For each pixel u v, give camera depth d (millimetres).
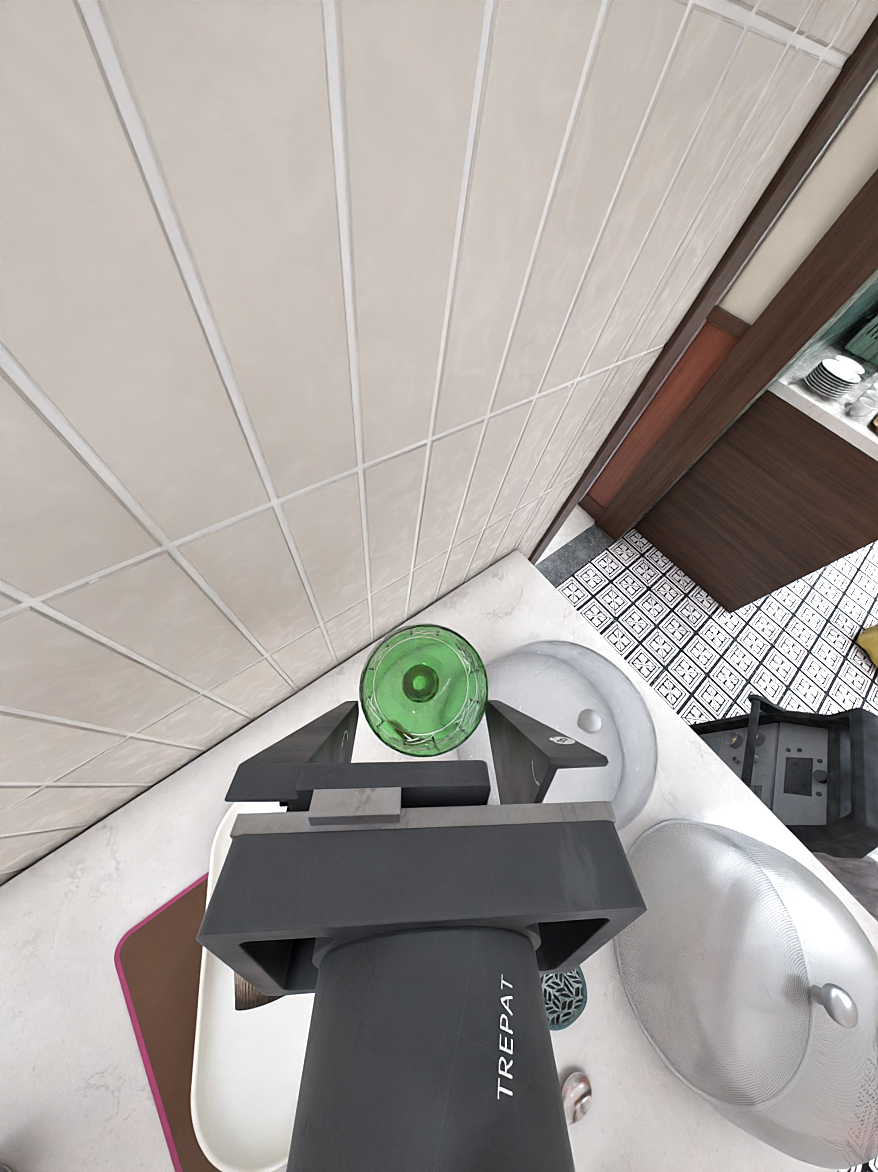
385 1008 70
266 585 300
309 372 189
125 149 104
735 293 1193
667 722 605
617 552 1984
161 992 370
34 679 221
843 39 254
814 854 724
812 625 1954
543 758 114
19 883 393
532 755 125
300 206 138
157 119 103
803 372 1395
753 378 1237
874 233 919
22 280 109
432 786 96
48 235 106
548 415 395
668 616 1827
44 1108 325
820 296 1037
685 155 244
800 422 1333
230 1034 360
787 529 1524
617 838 94
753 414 1426
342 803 91
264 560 276
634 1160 367
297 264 151
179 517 203
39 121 93
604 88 176
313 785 94
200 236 127
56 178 100
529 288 242
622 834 512
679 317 422
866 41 264
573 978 419
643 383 497
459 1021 69
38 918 382
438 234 178
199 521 213
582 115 179
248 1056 355
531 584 698
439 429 293
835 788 711
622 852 91
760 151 289
